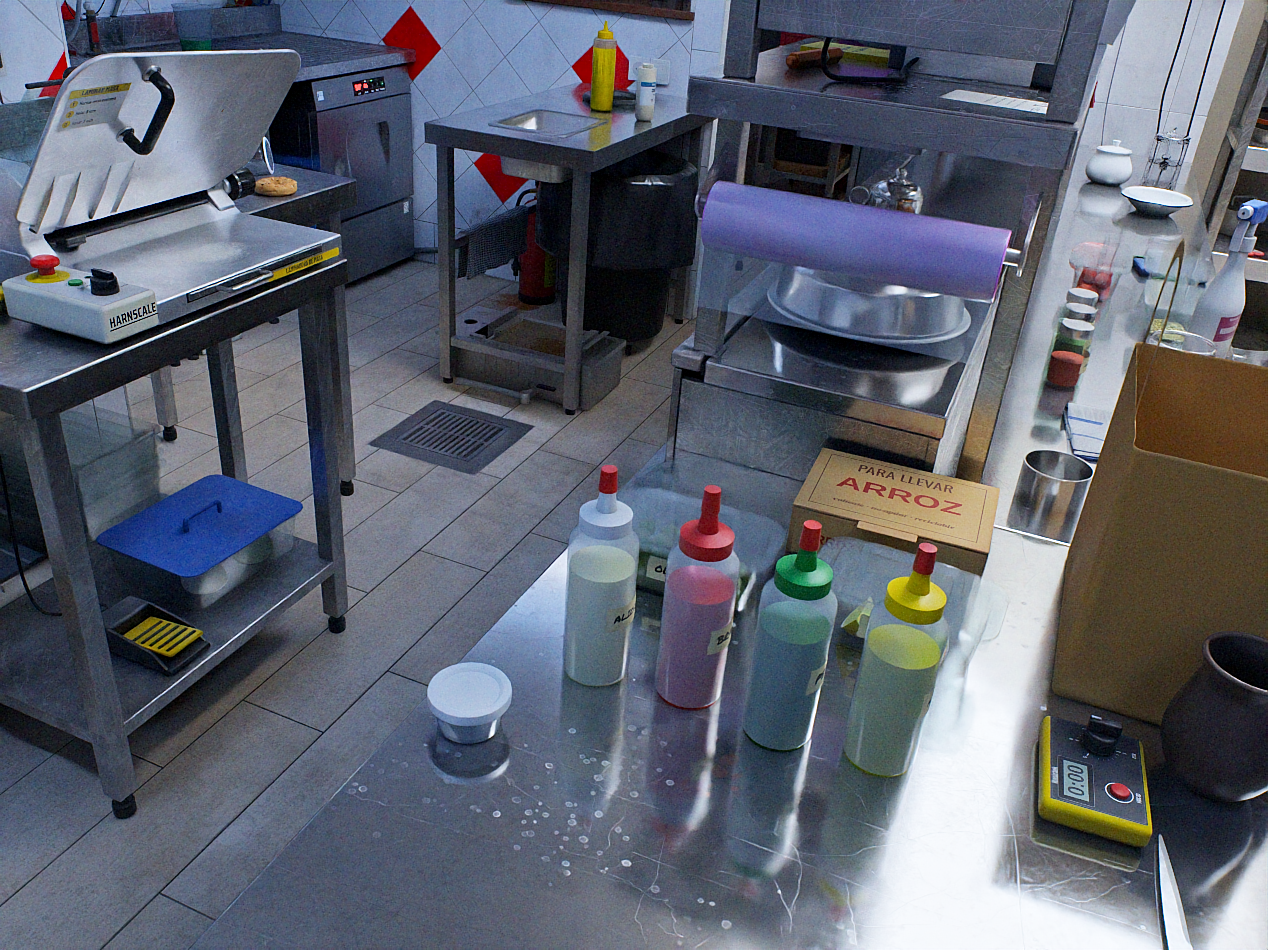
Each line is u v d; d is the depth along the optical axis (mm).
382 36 4262
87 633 1647
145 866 1763
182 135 1737
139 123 1618
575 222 3085
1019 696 943
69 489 1545
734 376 1244
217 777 1945
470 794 796
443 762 823
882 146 1145
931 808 817
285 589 2133
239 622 2030
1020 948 711
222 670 2203
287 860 731
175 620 1957
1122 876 771
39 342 1536
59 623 1989
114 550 2210
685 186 3535
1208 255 2309
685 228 3575
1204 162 3729
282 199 2283
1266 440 1037
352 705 2140
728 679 935
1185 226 2527
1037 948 712
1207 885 770
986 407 1158
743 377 1240
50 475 1507
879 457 1214
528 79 4086
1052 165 1013
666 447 1320
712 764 841
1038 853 785
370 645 2308
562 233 3579
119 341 1554
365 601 2446
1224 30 3134
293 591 2129
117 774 1788
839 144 5615
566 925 701
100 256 1732
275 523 2156
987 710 923
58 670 1875
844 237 1035
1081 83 992
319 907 700
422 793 793
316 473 2139
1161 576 864
